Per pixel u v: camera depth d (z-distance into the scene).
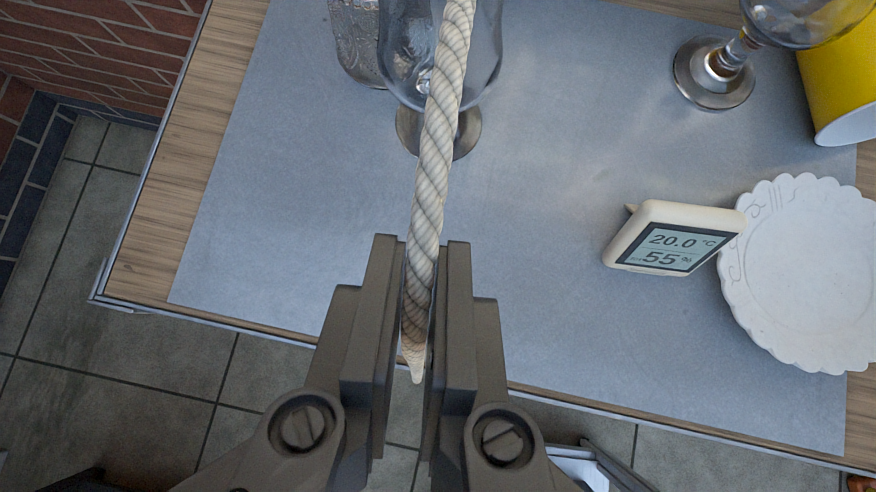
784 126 0.354
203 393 1.199
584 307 0.322
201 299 0.315
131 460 1.163
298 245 0.325
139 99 1.089
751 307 0.306
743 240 0.317
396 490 1.166
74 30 0.805
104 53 0.873
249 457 0.056
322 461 0.056
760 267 0.319
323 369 0.074
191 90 0.349
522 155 0.343
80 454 1.162
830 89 0.316
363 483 0.073
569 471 1.048
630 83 0.357
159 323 1.232
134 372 1.205
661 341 0.318
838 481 1.200
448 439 0.066
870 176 0.350
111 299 0.317
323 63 0.353
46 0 0.723
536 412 1.213
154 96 1.046
